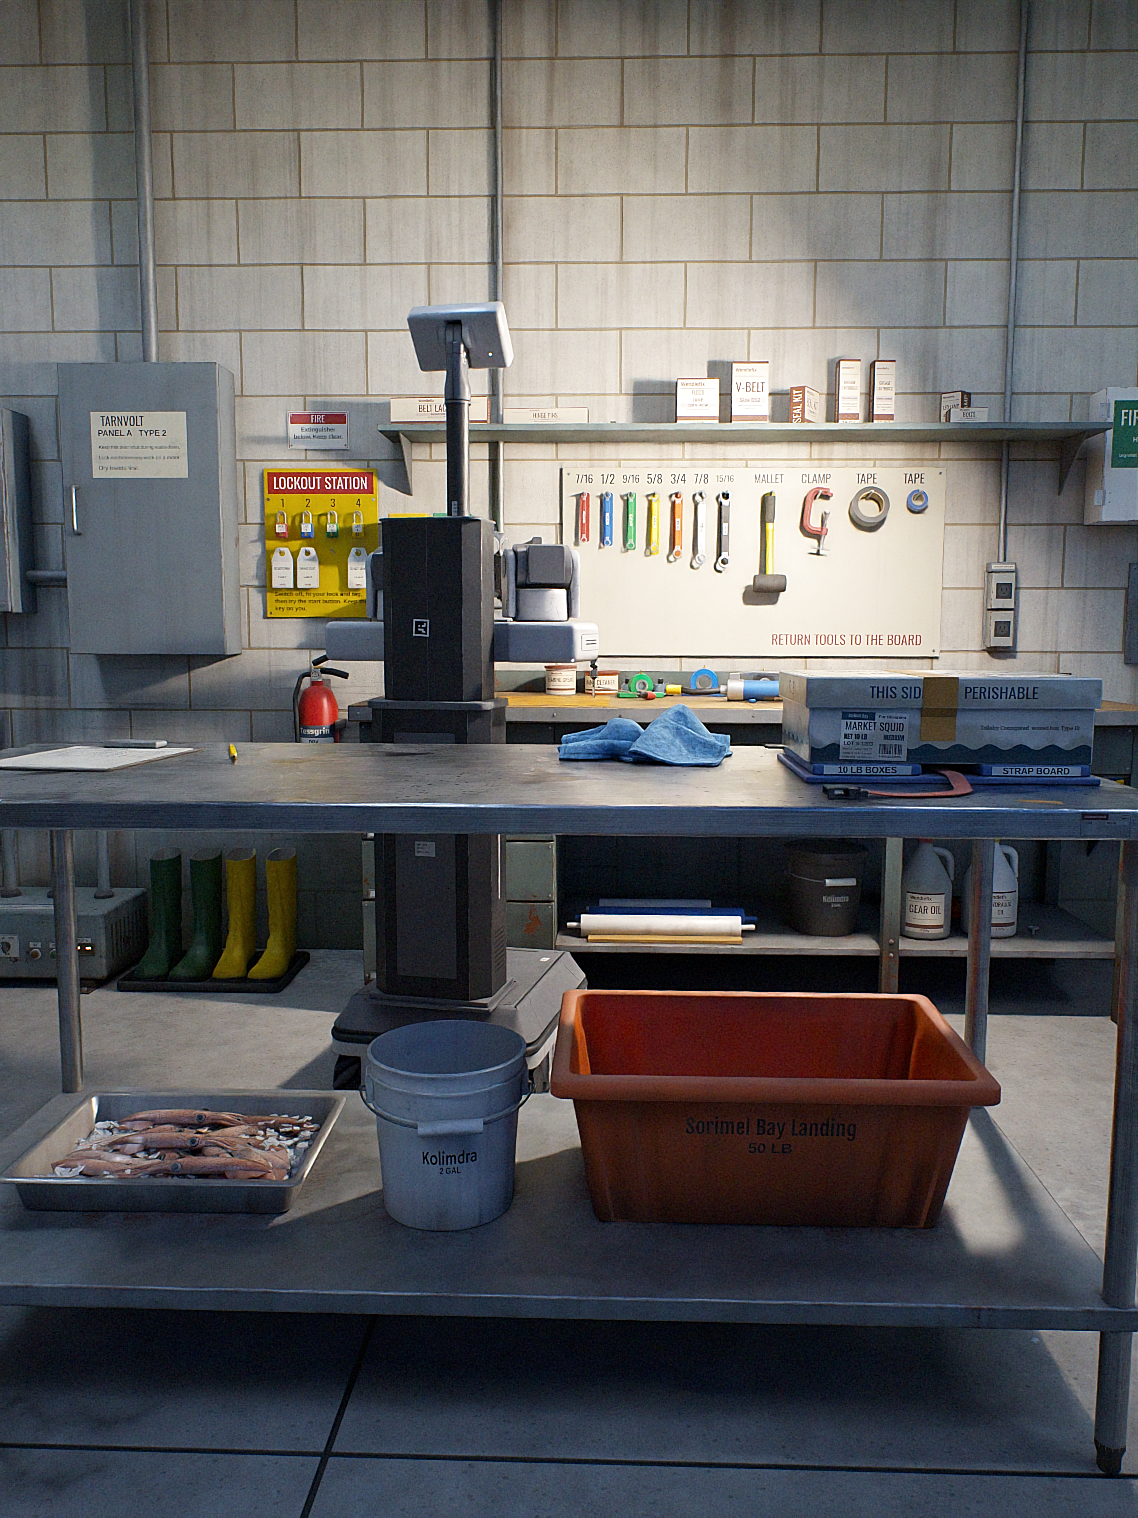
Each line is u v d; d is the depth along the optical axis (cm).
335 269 370.2
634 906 354.0
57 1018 325.2
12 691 389.0
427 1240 164.2
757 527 373.2
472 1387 168.2
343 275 370.4
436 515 359.6
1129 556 371.5
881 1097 159.0
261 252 370.5
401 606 249.5
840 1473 151.3
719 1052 197.1
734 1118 163.4
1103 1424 150.8
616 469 372.7
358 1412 162.8
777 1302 149.7
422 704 248.2
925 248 363.4
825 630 376.0
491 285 369.1
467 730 246.7
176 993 347.7
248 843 391.9
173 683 386.8
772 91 359.8
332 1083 279.7
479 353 263.2
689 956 388.5
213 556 364.9
